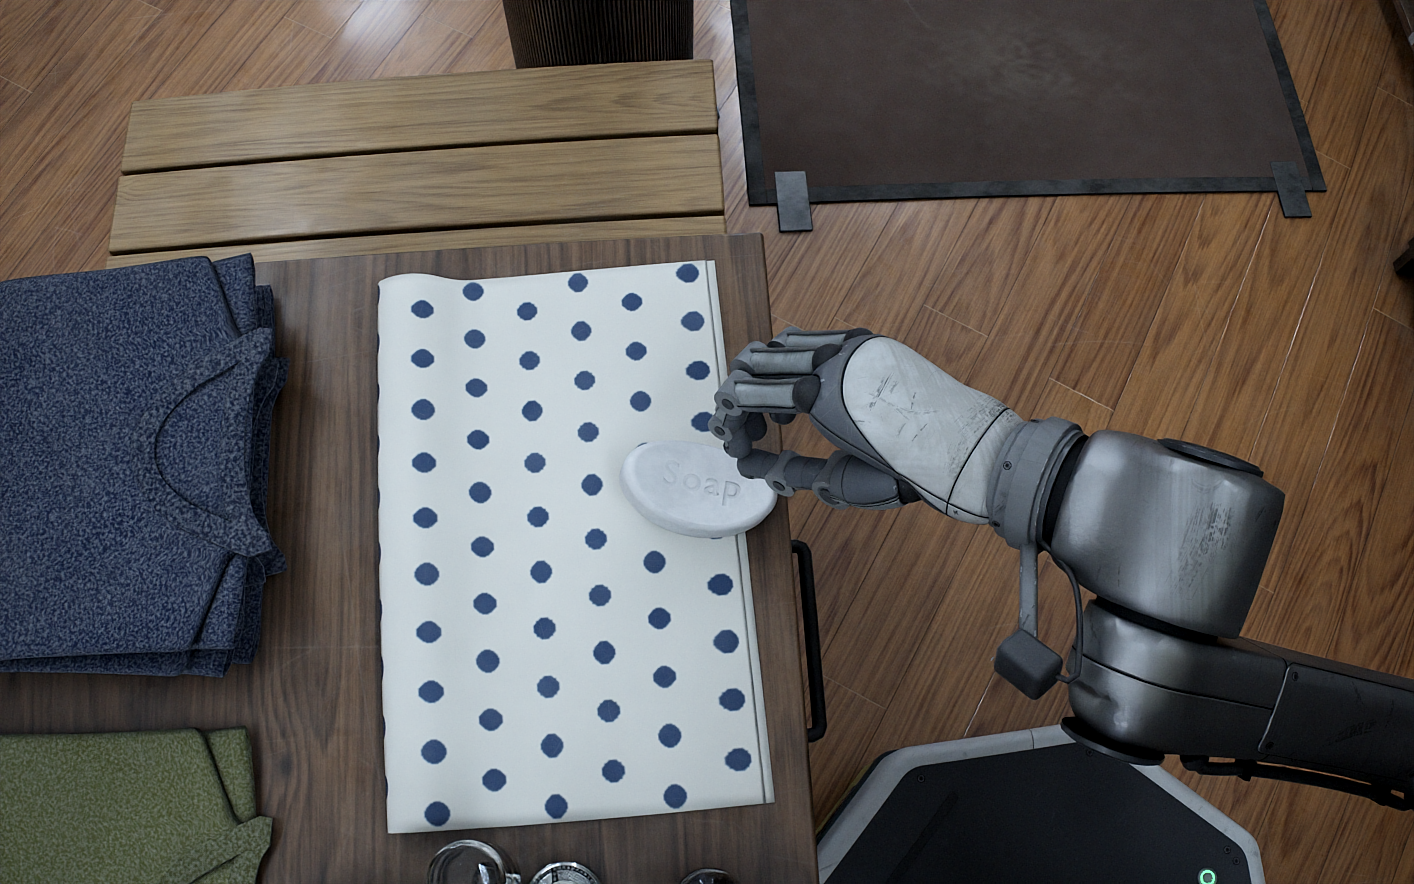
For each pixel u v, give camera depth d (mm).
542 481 744
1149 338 1665
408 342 754
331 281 791
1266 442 1614
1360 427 1624
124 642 649
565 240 1197
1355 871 1414
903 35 1833
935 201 1735
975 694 1493
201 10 1845
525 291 788
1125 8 1864
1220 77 1822
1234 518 487
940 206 1732
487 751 682
